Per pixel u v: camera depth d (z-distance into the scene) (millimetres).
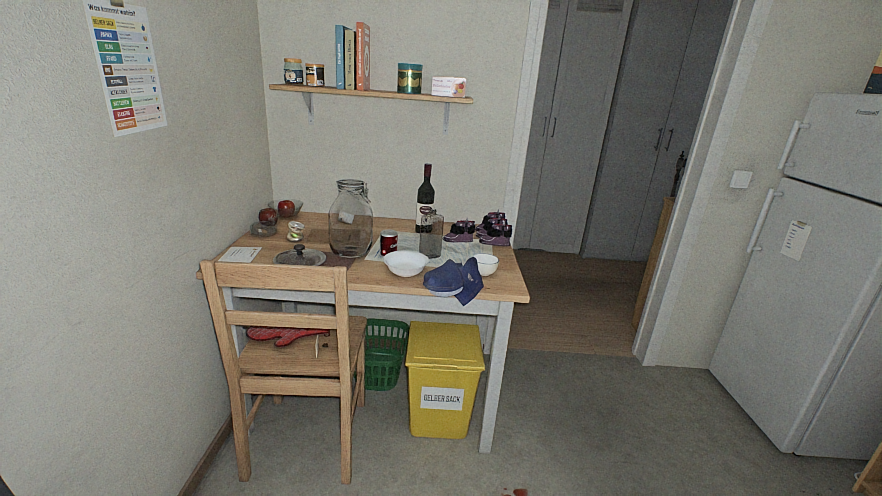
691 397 2114
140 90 1103
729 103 1805
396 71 1807
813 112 1730
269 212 1800
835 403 1662
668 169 3356
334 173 1983
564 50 3135
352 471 1600
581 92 3242
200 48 1356
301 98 1859
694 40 3006
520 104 1830
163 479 1326
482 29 1737
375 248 1673
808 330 1681
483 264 1469
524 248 3775
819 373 1621
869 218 1475
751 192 1962
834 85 1780
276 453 1651
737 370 2050
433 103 1852
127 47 1048
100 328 1029
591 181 3501
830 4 1669
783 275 1821
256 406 1608
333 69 1811
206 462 1552
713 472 1705
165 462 1330
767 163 1909
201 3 1344
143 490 1233
